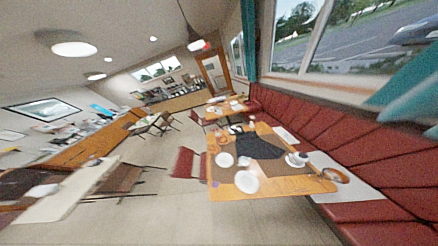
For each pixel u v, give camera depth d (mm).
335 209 537
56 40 1014
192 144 1953
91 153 2354
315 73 797
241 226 820
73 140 2261
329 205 555
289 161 591
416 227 431
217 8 1657
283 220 779
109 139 2807
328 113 676
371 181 567
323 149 795
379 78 505
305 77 878
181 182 1326
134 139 3038
